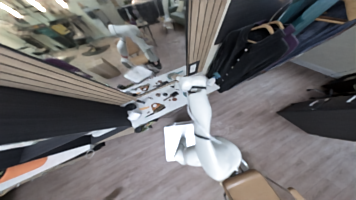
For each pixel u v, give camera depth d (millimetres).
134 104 797
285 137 1191
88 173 1202
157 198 1006
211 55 740
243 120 1363
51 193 1127
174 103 817
